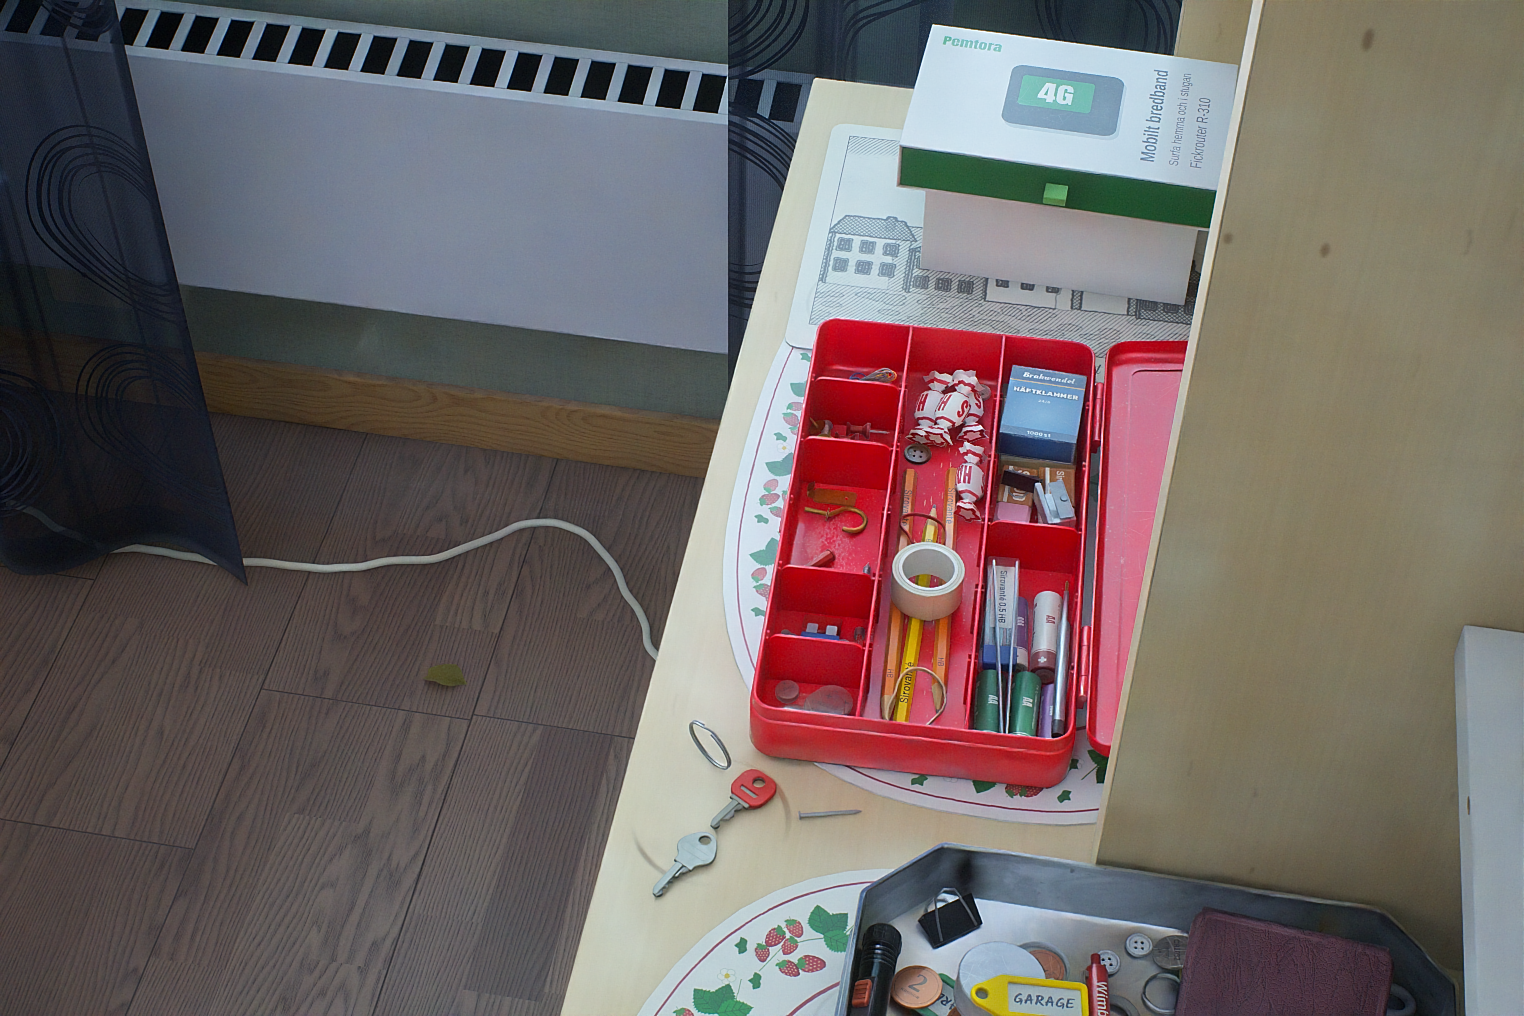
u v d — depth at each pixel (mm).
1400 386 804
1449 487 834
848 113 1462
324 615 2171
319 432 2335
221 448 2319
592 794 2034
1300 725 940
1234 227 768
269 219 2028
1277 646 909
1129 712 952
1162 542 879
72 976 1903
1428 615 882
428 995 1895
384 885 1967
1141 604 935
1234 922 1006
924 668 1139
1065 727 1123
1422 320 782
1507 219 747
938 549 1171
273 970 1909
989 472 1196
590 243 1983
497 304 2053
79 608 2174
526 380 2257
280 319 2257
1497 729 846
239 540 2234
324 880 1970
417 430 2317
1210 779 974
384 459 2310
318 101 1924
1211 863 1015
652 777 1108
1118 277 1332
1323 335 794
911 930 1044
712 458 1254
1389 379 803
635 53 1958
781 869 1073
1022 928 1045
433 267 2035
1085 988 1000
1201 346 807
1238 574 884
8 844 1992
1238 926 1005
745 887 1066
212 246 2063
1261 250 773
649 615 2175
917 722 1128
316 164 1974
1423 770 946
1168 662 926
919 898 1048
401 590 2193
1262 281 782
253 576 2203
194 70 1924
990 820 1093
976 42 1351
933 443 1254
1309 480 843
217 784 2037
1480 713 851
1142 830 1007
